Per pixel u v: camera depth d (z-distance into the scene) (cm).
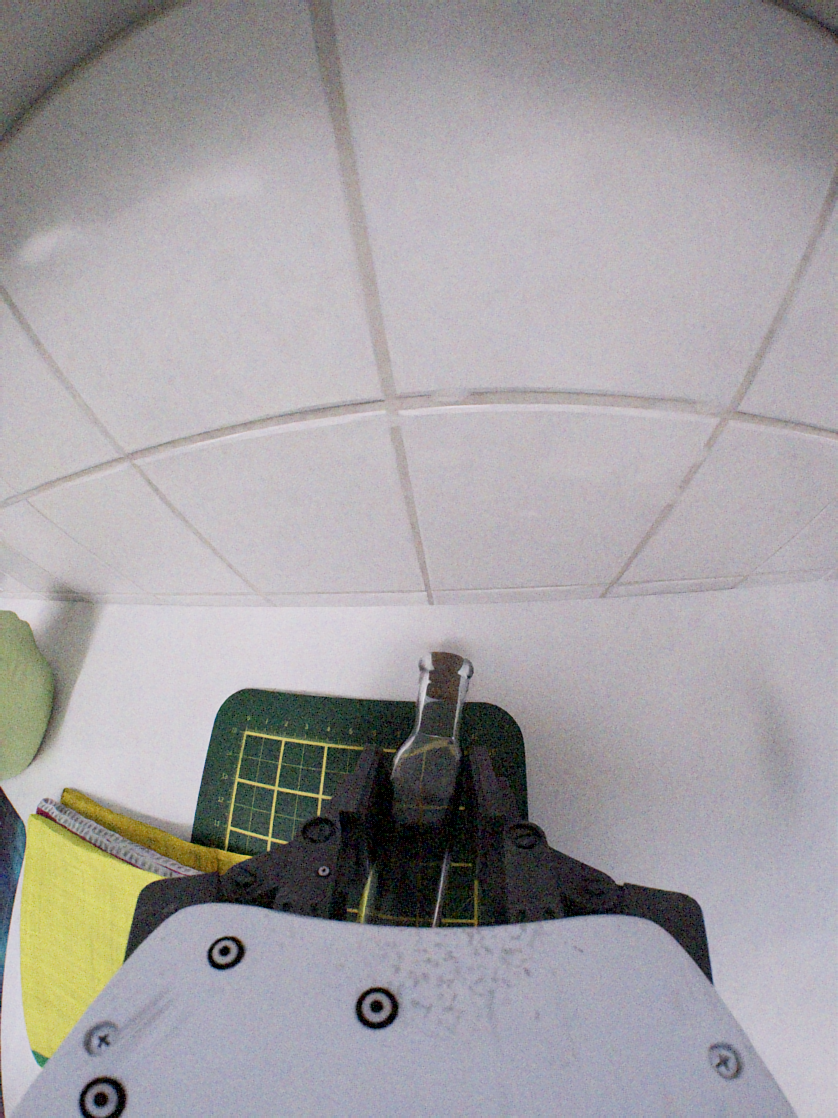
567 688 14.9
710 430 7.8
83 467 8.5
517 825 7.0
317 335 6.2
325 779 12.9
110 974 5.1
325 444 8.9
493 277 5.2
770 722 12.0
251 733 14.2
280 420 8.2
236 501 10.8
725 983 5.4
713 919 7.5
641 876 9.4
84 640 18.1
